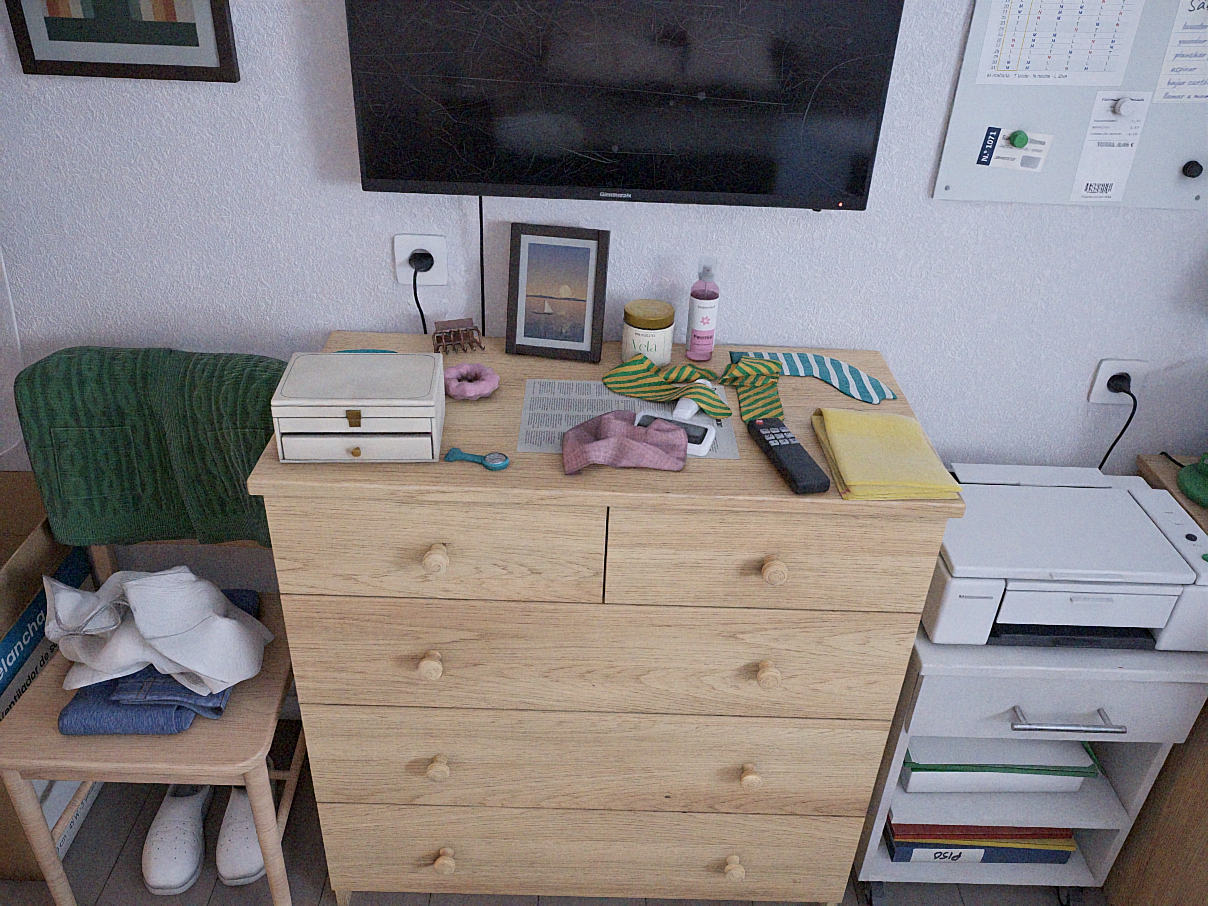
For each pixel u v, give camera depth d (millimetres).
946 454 1725
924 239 1518
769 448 1275
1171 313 1583
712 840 1574
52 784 1716
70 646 1442
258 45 1370
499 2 1258
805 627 1334
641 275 1549
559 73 1304
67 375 1493
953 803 1618
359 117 1334
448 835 1567
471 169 1371
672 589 1299
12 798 1470
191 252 1529
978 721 1473
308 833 1830
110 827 1824
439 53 1290
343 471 1221
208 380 1507
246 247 1525
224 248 1526
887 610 1318
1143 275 1549
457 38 1281
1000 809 1611
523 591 1301
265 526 1563
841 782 1500
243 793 1790
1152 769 1558
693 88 1314
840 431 1320
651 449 1253
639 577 1288
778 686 1393
